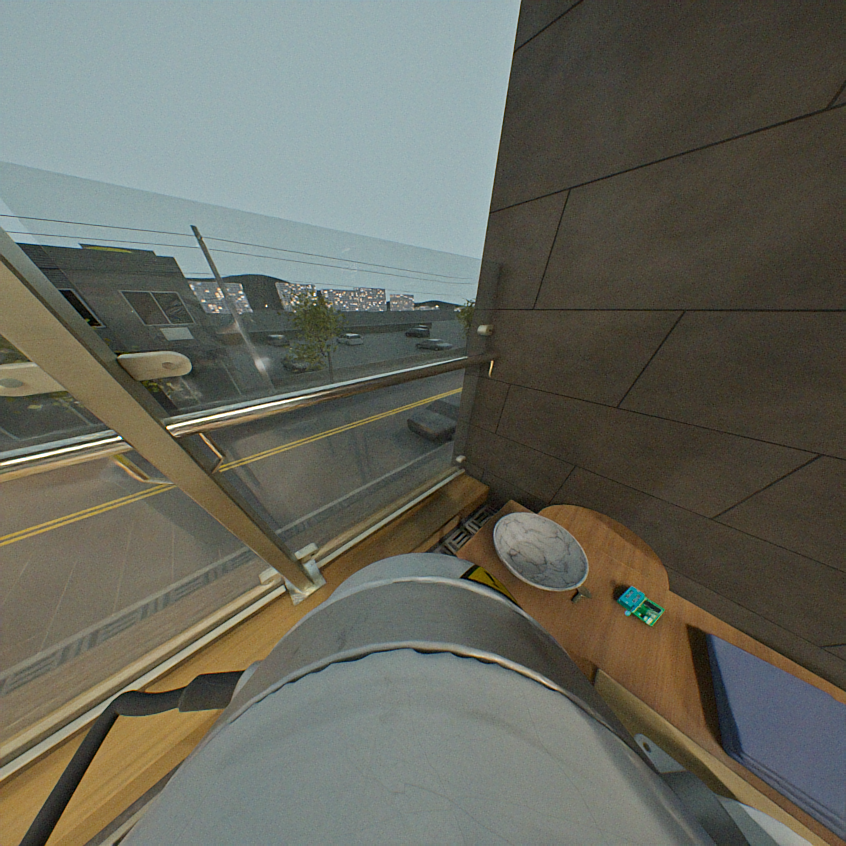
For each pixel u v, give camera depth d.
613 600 0.328
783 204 0.338
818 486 0.428
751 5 0.298
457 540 1.022
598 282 0.519
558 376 0.671
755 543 0.525
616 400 0.595
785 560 0.503
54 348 0.215
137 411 0.272
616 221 0.460
